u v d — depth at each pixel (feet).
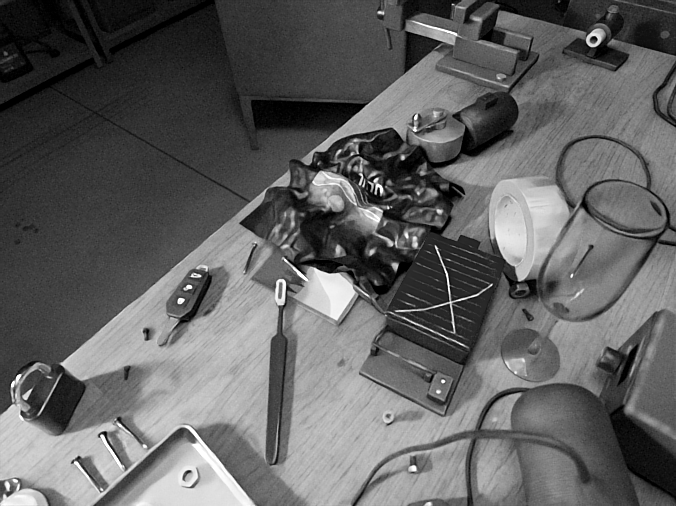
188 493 1.230
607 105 2.312
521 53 2.518
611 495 0.670
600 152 2.077
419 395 1.362
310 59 5.519
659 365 1.110
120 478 1.205
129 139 7.206
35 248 5.786
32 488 1.260
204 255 1.789
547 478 0.975
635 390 1.078
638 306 1.549
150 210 6.134
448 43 2.801
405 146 2.024
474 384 1.402
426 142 1.947
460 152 2.120
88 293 5.285
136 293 5.254
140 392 1.435
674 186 1.914
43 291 5.333
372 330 1.541
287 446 1.309
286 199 1.824
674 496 1.172
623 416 1.077
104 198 6.335
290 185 2.006
